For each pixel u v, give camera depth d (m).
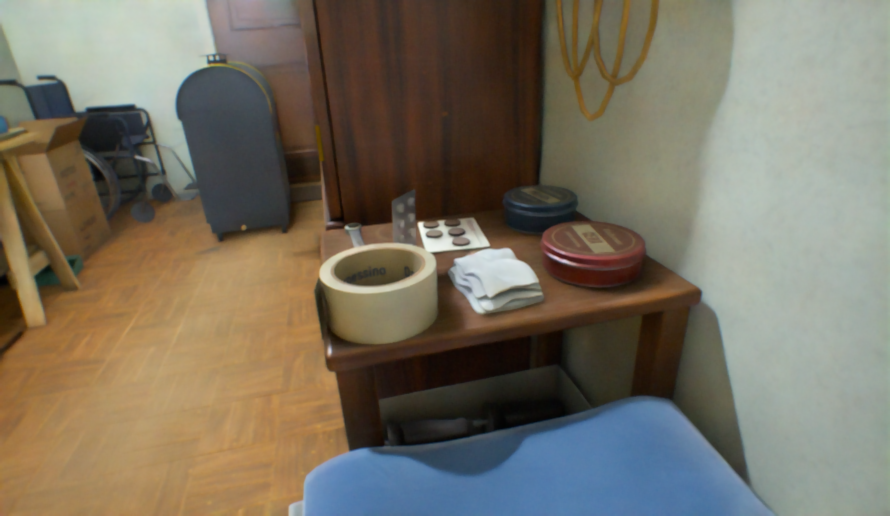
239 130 2.572
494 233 0.607
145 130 3.374
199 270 2.448
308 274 2.356
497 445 0.400
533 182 0.787
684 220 0.484
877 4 0.291
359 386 0.407
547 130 0.755
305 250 2.633
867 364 0.327
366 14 0.631
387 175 0.723
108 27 3.212
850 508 0.353
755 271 0.408
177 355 1.768
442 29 0.662
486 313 0.430
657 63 0.489
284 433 1.391
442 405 0.745
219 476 1.258
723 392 0.463
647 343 0.494
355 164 0.704
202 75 2.427
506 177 0.772
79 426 1.446
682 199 0.482
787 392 0.393
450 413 0.755
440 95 0.696
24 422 1.471
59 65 3.225
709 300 0.465
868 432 0.333
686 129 0.463
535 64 0.713
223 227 2.765
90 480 1.260
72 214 2.542
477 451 0.395
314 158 3.882
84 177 2.720
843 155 0.324
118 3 3.176
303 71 3.614
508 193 0.633
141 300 2.175
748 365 0.429
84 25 3.176
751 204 0.402
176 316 2.031
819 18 0.326
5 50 3.072
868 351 0.326
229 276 2.369
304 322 1.948
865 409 0.333
